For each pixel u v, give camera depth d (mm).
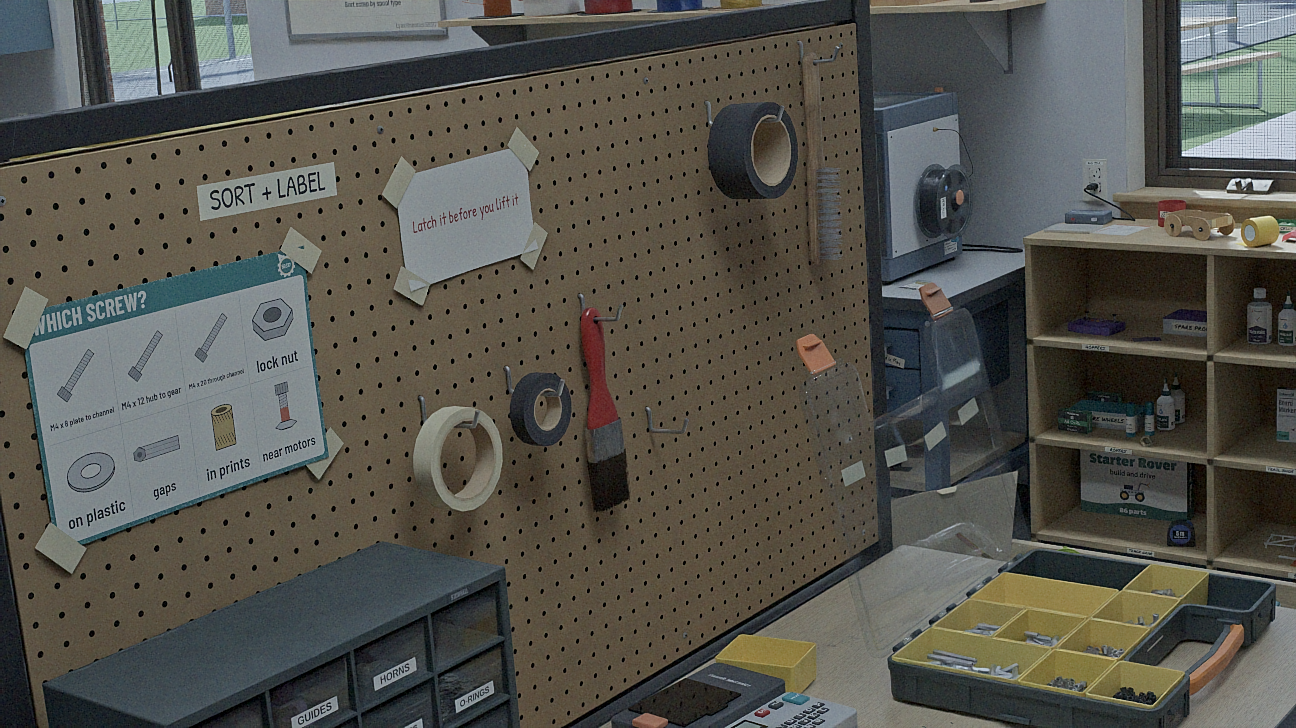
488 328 1890
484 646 1654
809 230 2334
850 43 2395
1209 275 4531
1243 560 4677
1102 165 5002
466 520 1889
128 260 1530
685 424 2082
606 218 2027
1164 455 4714
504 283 1904
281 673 1461
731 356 2241
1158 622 2115
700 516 2219
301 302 1684
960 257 5136
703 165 2162
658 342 2122
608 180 2024
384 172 1755
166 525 1585
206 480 1614
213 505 1624
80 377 1501
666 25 2091
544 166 1938
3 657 1465
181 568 1602
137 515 1557
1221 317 4592
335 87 1703
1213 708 2002
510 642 1679
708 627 2253
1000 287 4851
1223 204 4794
